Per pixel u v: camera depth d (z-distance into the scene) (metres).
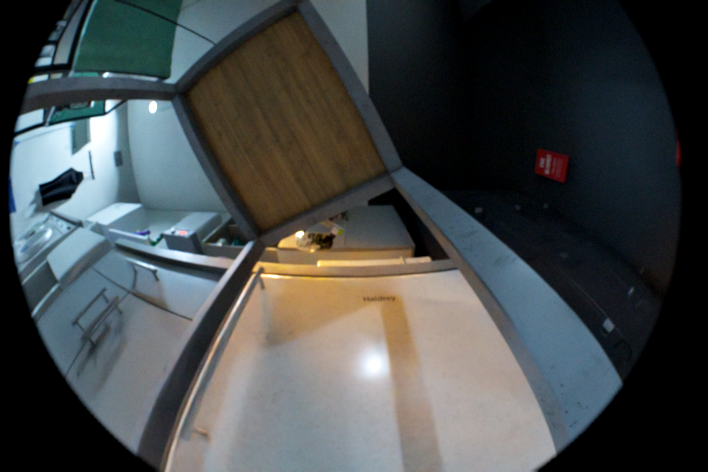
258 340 0.241
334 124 0.368
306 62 0.328
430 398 0.149
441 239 0.168
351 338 0.257
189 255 0.453
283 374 0.191
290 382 0.181
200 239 1.233
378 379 0.188
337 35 1.625
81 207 1.020
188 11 1.345
